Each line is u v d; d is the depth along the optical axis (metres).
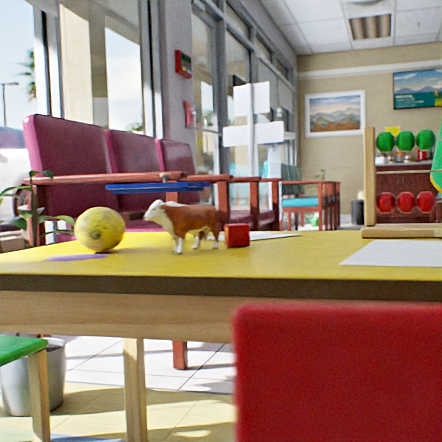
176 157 3.236
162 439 1.313
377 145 0.987
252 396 0.299
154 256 0.792
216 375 1.768
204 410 1.477
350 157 8.727
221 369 1.825
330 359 0.288
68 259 0.786
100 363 1.929
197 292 0.610
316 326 0.289
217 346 2.094
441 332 0.275
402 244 0.843
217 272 0.621
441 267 0.607
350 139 8.707
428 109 8.353
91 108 6.608
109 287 0.640
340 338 0.286
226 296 0.602
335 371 0.288
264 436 0.299
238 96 3.756
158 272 0.634
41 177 1.910
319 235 1.050
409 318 0.280
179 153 3.294
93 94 6.618
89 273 0.652
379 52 8.489
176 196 1.779
